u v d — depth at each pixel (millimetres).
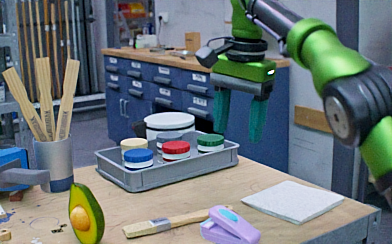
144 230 826
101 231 774
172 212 923
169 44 3981
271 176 1090
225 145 1203
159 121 2887
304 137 3100
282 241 791
